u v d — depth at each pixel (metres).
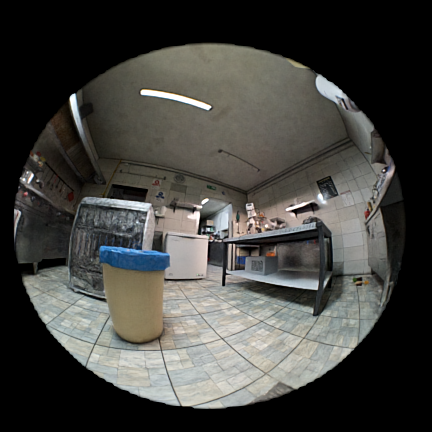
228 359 0.249
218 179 3.199
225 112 1.186
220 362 0.232
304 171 1.889
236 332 0.469
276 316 0.583
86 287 0.505
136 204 0.845
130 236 0.770
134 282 0.362
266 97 0.770
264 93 0.709
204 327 0.531
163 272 0.517
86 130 0.836
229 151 2.101
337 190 1.239
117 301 0.311
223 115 1.249
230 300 0.997
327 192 1.438
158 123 1.342
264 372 0.134
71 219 0.958
